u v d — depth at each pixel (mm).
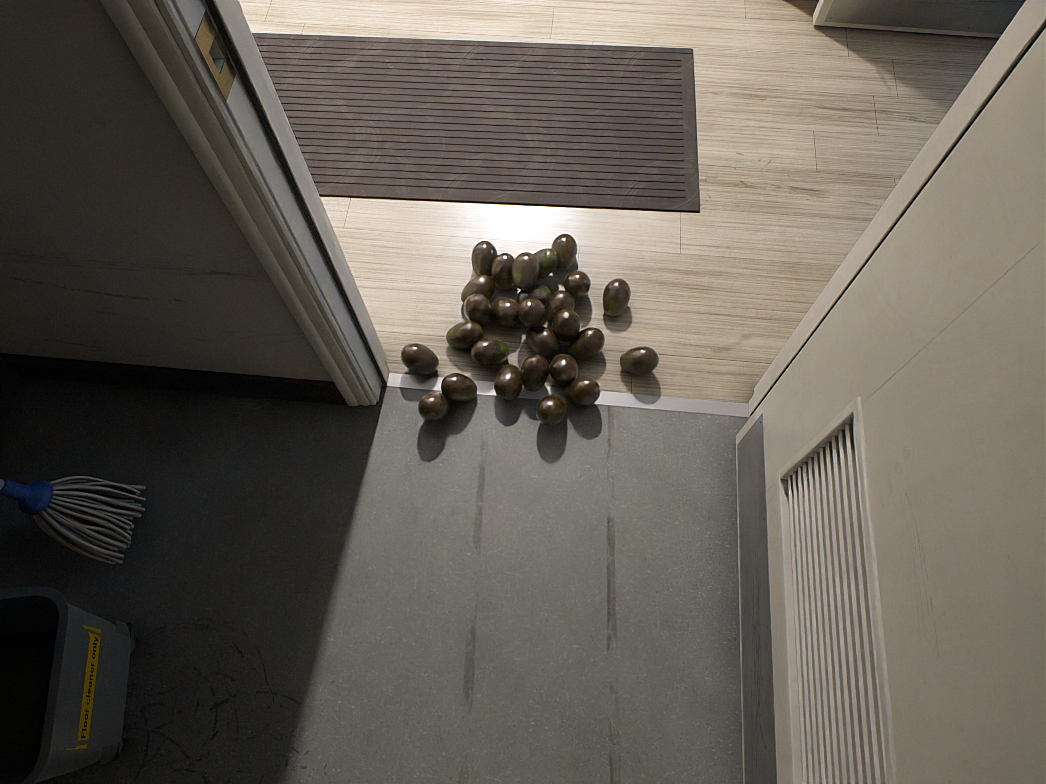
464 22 2276
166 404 1757
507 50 2219
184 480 1679
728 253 1914
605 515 1633
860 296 1044
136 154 991
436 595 1567
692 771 1424
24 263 1301
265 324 1431
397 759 1439
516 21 2275
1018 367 670
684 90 2144
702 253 1915
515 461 1688
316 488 1667
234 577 1587
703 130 2086
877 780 878
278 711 1477
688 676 1494
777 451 1370
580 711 1470
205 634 1540
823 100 2127
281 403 1755
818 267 1893
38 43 827
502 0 2314
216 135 919
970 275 763
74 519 1513
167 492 1668
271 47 2237
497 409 1741
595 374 1776
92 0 766
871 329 997
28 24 804
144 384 1773
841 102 2123
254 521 1638
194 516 1644
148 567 1599
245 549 1612
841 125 2087
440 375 1780
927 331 843
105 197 1090
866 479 966
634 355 1716
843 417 1056
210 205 1083
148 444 1716
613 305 1795
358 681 1498
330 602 1563
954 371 778
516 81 2167
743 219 1958
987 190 745
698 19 2269
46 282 1360
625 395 1751
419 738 1454
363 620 1547
